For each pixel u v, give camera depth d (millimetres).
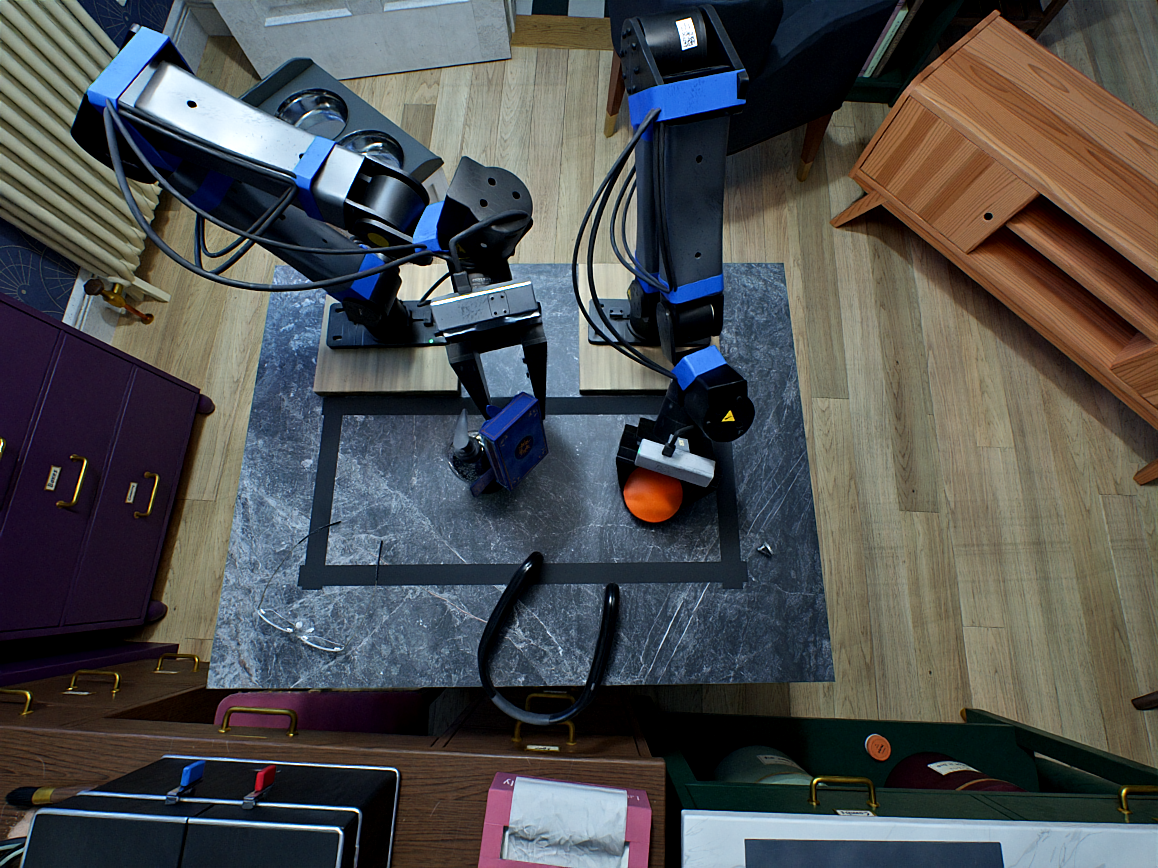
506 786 670
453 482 743
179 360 1674
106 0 1622
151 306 1724
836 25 1202
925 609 1493
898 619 1485
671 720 1231
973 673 1449
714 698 1427
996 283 1510
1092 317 1474
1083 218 1236
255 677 673
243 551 715
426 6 1773
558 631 692
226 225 380
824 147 1919
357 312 670
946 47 2054
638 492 715
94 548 1230
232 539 719
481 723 902
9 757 713
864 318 1735
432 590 704
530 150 1902
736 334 807
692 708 1420
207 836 533
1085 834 657
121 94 385
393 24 1813
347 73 1952
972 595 1504
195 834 533
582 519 731
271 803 583
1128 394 1432
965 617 1487
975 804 761
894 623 1482
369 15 1771
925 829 657
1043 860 649
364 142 1553
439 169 1520
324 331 783
